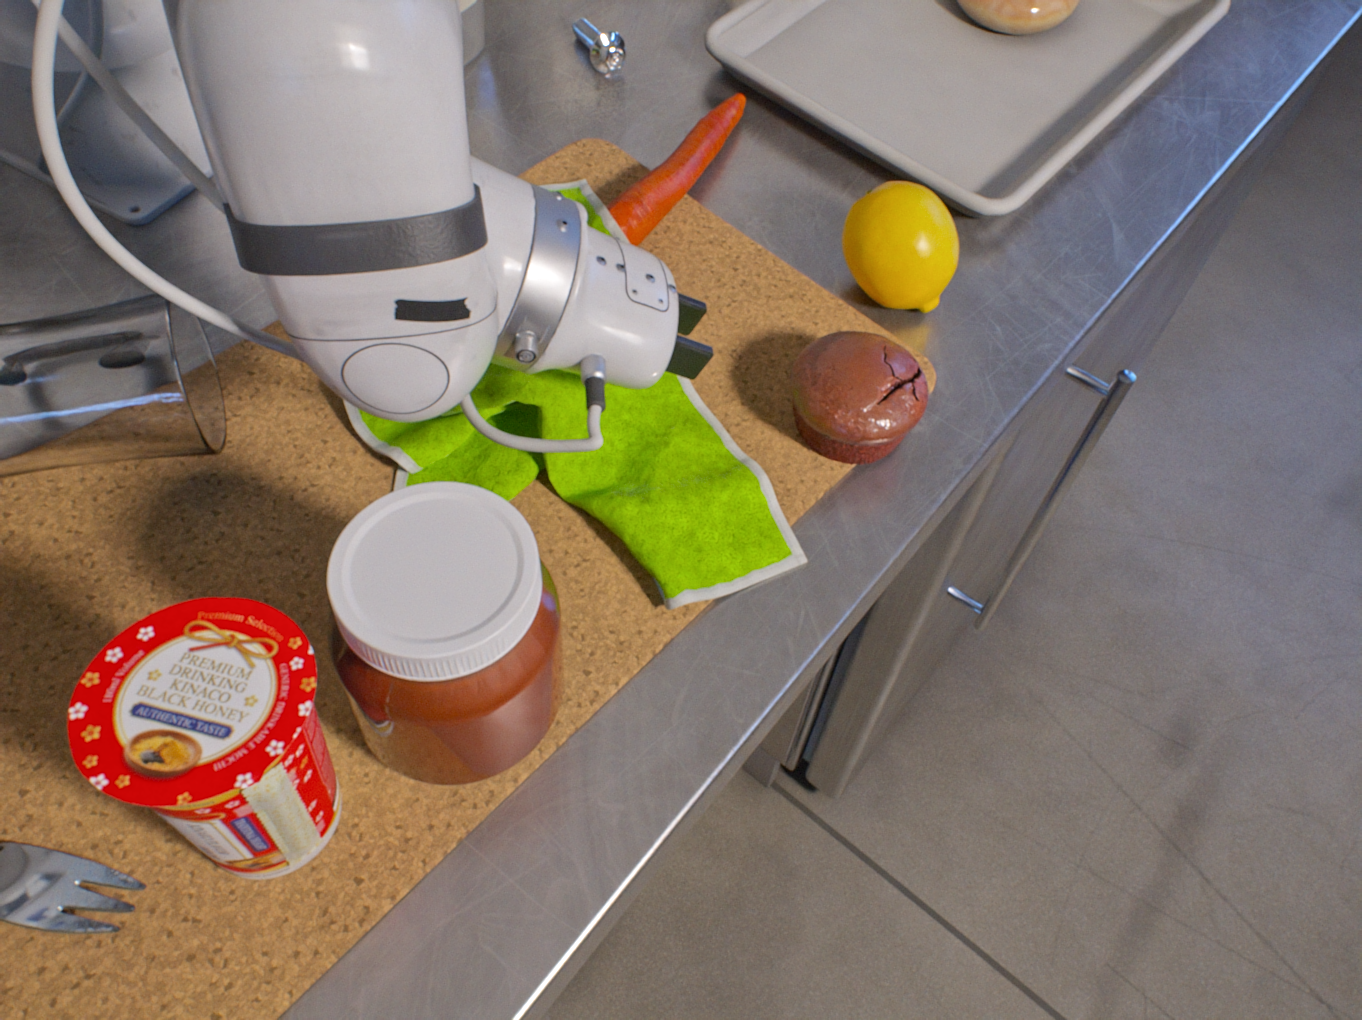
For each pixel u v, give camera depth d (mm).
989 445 598
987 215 673
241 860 419
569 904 450
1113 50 796
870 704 1153
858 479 578
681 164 669
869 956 1317
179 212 648
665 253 656
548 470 546
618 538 543
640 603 523
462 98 371
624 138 716
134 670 372
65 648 493
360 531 406
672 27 784
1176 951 1350
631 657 507
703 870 1356
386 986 430
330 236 361
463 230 377
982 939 1338
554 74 746
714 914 1329
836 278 659
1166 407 1825
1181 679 1549
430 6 353
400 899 447
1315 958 1360
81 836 451
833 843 1386
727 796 1409
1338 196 2139
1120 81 777
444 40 358
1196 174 732
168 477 545
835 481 571
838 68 767
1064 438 1088
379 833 457
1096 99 764
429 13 352
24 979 423
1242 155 757
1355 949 1370
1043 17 781
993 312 652
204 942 432
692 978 1290
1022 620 1583
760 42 775
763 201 692
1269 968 1349
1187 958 1346
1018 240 688
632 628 516
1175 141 749
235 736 362
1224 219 1101
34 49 376
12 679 484
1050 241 689
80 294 609
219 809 371
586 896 452
